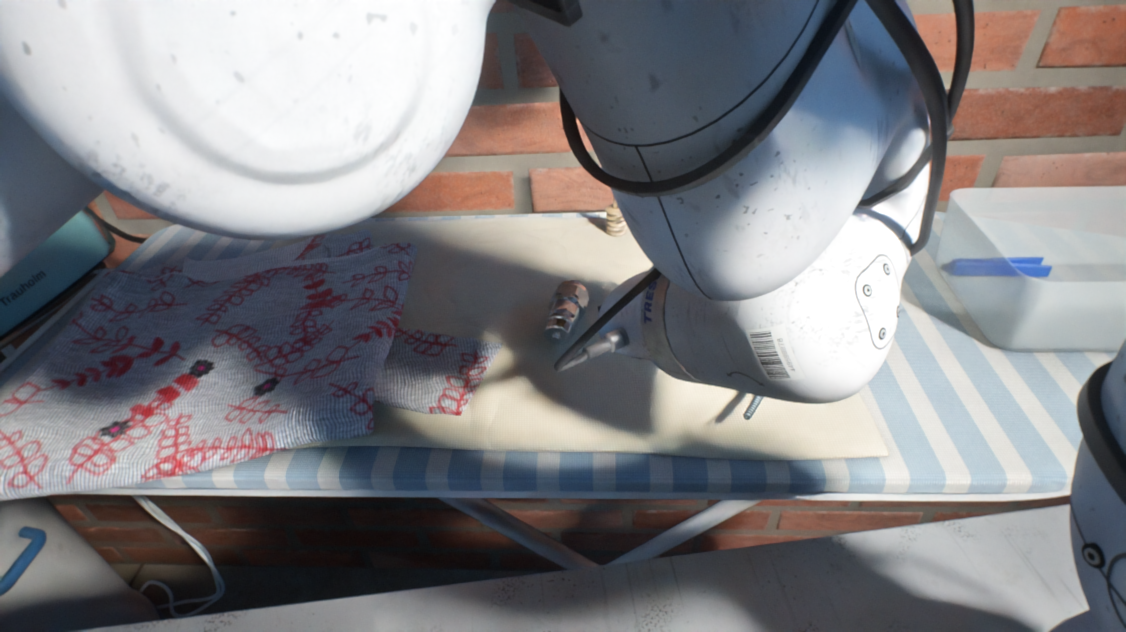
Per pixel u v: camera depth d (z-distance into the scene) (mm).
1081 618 268
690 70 143
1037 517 390
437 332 499
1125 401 107
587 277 549
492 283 549
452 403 431
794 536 1148
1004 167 688
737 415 412
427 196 746
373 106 97
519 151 704
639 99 152
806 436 396
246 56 83
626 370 453
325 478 397
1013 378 429
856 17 186
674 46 138
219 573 1299
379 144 102
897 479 373
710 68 143
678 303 298
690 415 415
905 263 275
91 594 959
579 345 318
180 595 1264
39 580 863
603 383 444
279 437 397
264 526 1211
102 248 644
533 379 451
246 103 87
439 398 435
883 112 192
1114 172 686
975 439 390
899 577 365
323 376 431
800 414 410
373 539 1217
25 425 407
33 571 854
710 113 153
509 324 503
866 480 374
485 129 690
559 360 326
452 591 373
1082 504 121
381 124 100
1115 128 655
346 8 87
